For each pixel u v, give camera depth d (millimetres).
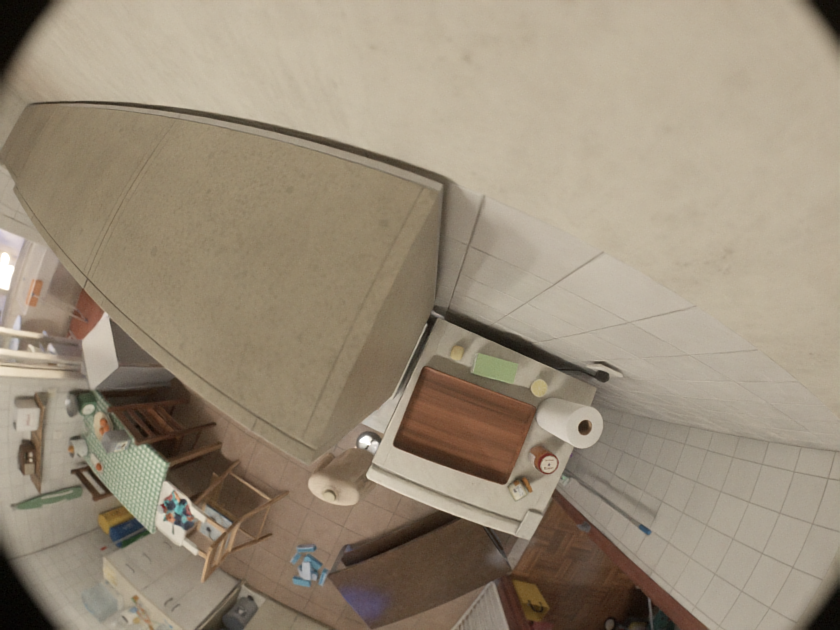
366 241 291
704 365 430
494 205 322
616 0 86
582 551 2055
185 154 317
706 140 127
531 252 387
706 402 630
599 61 123
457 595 1625
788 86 62
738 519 633
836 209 86
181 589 1448
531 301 570
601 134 171
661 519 993
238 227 295
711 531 716
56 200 316
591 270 353
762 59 63
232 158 312
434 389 906
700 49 83
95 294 284
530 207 295
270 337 275
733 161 125
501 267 481
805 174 91
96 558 1287
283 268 287
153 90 300
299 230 294
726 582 516
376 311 279
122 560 1276
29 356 1056
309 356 272
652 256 262
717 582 550
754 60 67
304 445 260
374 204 298
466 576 1655
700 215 181
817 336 182
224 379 267
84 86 306
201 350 272
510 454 870
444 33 147
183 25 168
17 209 685
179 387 2288
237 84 257
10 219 652
